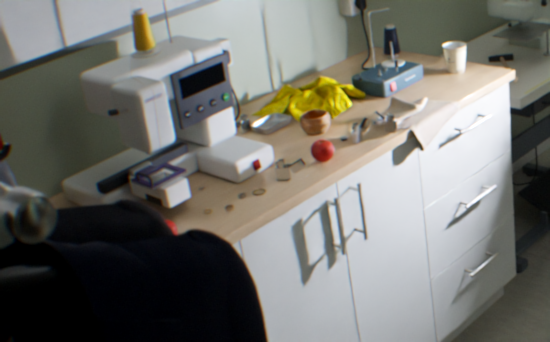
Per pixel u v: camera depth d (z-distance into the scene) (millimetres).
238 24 2637
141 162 2156
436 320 2898
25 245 661
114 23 2248
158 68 2077
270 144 2449
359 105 2691
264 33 2740
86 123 2243
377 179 2467
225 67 2251
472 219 2953
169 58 2107
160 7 2368
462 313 3032
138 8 2304
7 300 634
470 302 3062
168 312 743
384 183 2499
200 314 779
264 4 2710
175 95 2131
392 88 2737
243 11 2641
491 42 3675
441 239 2818
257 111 2678
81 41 2171
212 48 2214
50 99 2130
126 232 833
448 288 2919
